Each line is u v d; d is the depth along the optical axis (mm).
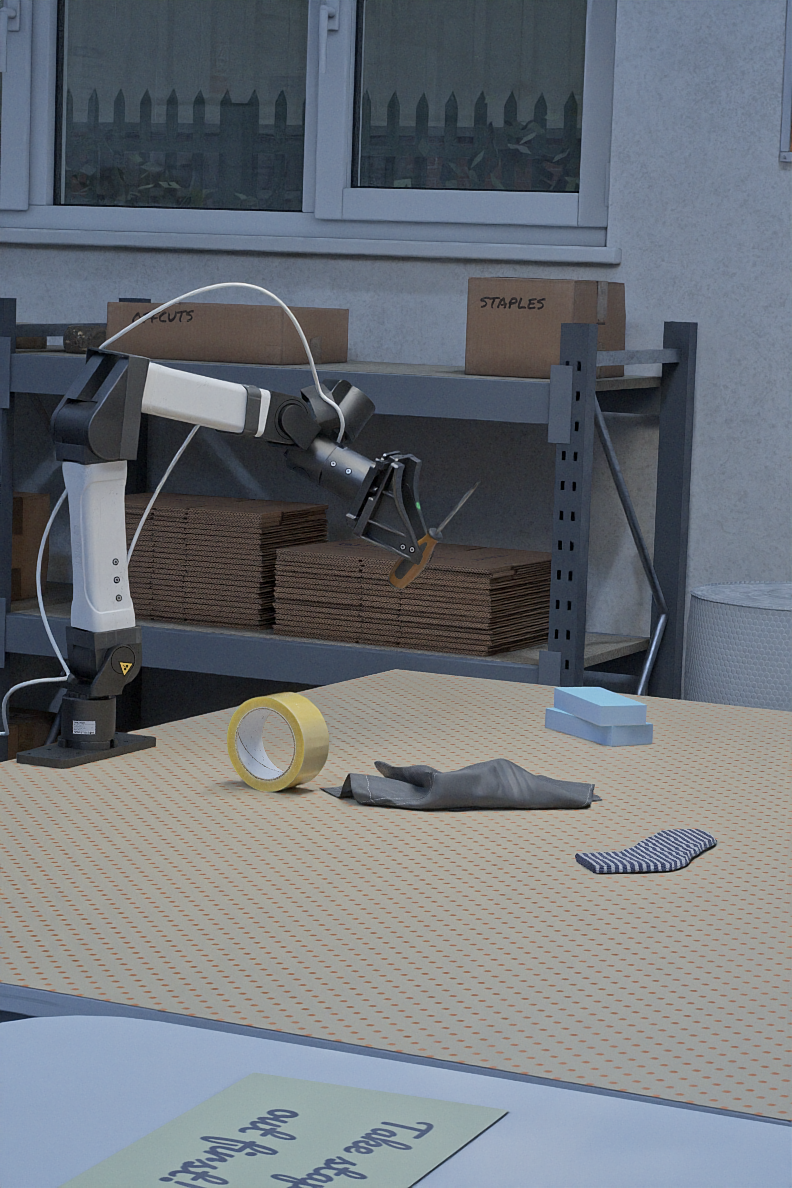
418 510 3506
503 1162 489
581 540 4861
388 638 5105
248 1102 517
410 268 5553
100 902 2621
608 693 3653
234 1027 2228
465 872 2803
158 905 2617
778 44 5197
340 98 5689
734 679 4836
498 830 3014
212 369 5134
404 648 5093
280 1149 490
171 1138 494
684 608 5339
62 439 3336
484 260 5485
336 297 5628
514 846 2935
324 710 3766
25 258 5929
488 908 2651
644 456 5379
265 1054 549
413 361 5568
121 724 5846
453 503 5558
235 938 2502
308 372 5052
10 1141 491
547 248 5389
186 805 3092
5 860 2786
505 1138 502
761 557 5298
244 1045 555
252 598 5267
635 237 5349
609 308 5117
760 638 4802
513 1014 2282
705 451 5326
